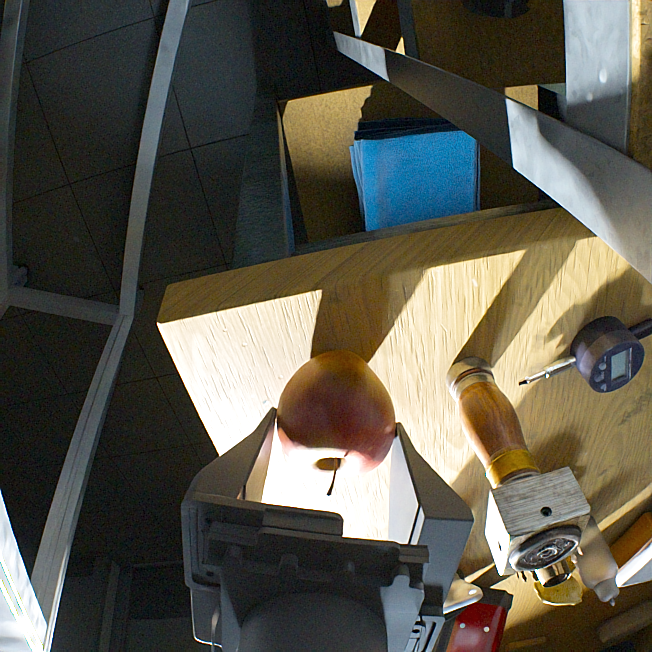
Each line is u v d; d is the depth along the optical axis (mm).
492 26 336
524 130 205
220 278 272
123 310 1092
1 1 778
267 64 951
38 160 995
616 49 126
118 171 1042
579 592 454
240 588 166
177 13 755
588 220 171
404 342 274
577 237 247
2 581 348
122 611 1813
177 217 1125
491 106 234
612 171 146
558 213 269
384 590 164
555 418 330
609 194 152
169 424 1502
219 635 208
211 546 167
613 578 368
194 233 1154
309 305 254
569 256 253
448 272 251
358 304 256
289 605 160
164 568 1990
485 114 246
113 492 1680
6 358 1293
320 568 168
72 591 1805
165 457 1589
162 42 781
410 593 164
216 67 941
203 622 206
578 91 156
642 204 134
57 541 624
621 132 138
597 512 426
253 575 164
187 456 1595
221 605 170
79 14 830
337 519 177
